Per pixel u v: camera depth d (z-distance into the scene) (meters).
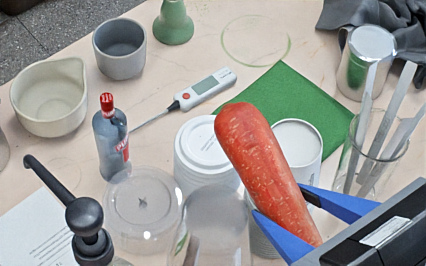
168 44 0.979
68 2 2.405
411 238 0.283
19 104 0.888
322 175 0.852
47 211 0.821
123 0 2.409
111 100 0.731
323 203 0.476
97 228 0.445
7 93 0.931
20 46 2.281
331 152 0.867
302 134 0.666
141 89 0.935
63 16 2.364
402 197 0.389
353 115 0.900
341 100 0.923
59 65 0.893
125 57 0.884
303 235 0.477
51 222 0.812
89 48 0.980
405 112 0.910
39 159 0.867
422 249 0.285
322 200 0.475
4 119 0.905
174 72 0.953
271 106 0.904
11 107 0.917
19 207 0.824
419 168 0.856
